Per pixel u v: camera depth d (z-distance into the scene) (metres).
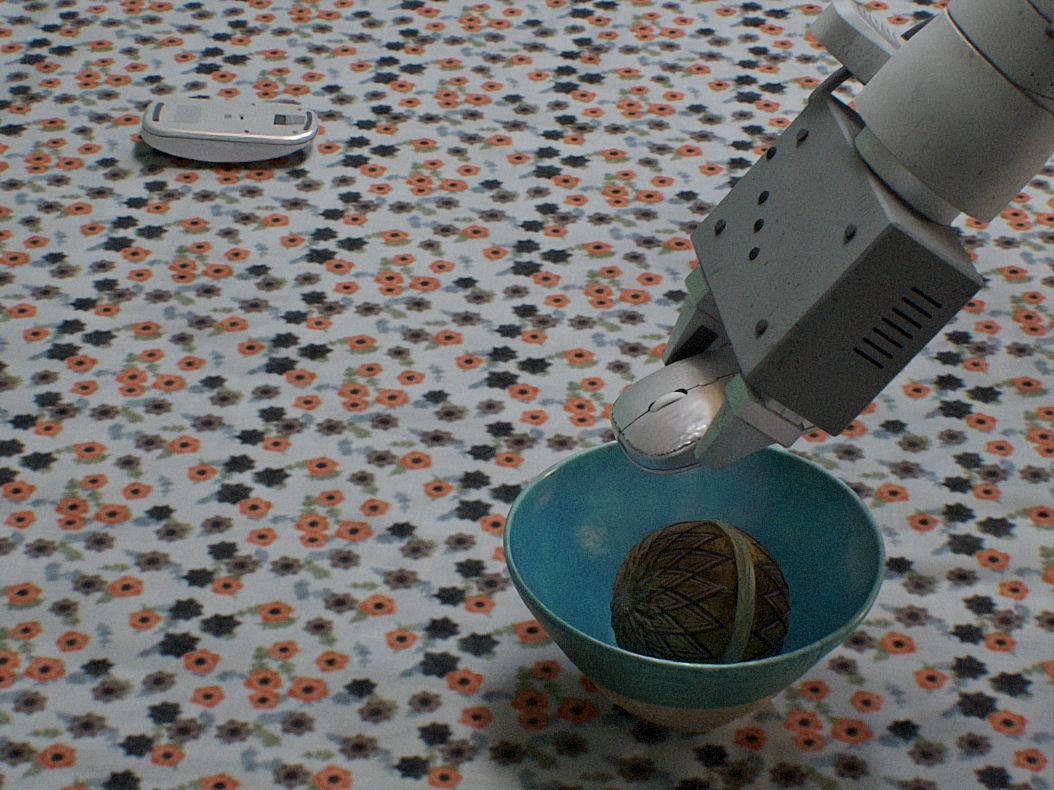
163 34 1.702
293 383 1.320
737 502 1.128
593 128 1.582
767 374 0.959
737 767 1.059
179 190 1.507
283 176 1.523
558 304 1.392
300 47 1.685
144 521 1.211
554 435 1.278
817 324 0.949
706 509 1.131
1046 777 1.055
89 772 1.054
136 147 1.556
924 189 0.959
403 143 1.562
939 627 1.143
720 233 1.032
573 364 1.338
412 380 1.323
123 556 1.187
